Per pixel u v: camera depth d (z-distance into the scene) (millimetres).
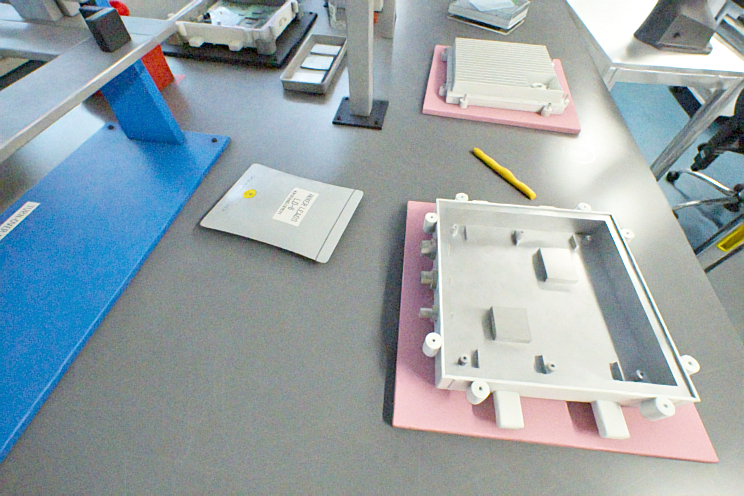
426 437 335
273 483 308
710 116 1053
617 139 662
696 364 328
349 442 330
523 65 731
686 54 996
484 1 991
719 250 948
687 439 331
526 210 453
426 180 568
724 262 951
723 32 2162
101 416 336
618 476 320
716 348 403
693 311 433
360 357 381
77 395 347
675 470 325
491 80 685
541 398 350
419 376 359
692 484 319
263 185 513
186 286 429
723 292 985
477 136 651
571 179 583
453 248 449
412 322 397
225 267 448
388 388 362
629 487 315
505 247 453
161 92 708
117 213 486
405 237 478
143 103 527
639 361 363
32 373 349
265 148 606
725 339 410
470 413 339
